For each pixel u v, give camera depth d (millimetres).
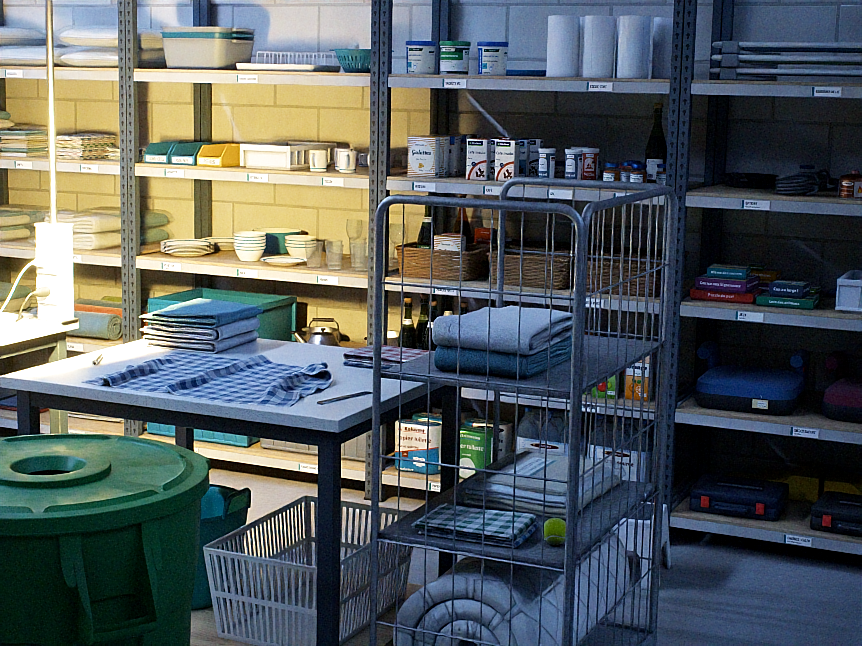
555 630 3549
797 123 5644
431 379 3432
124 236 6298
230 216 6787
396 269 6066
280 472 6362
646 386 5475
